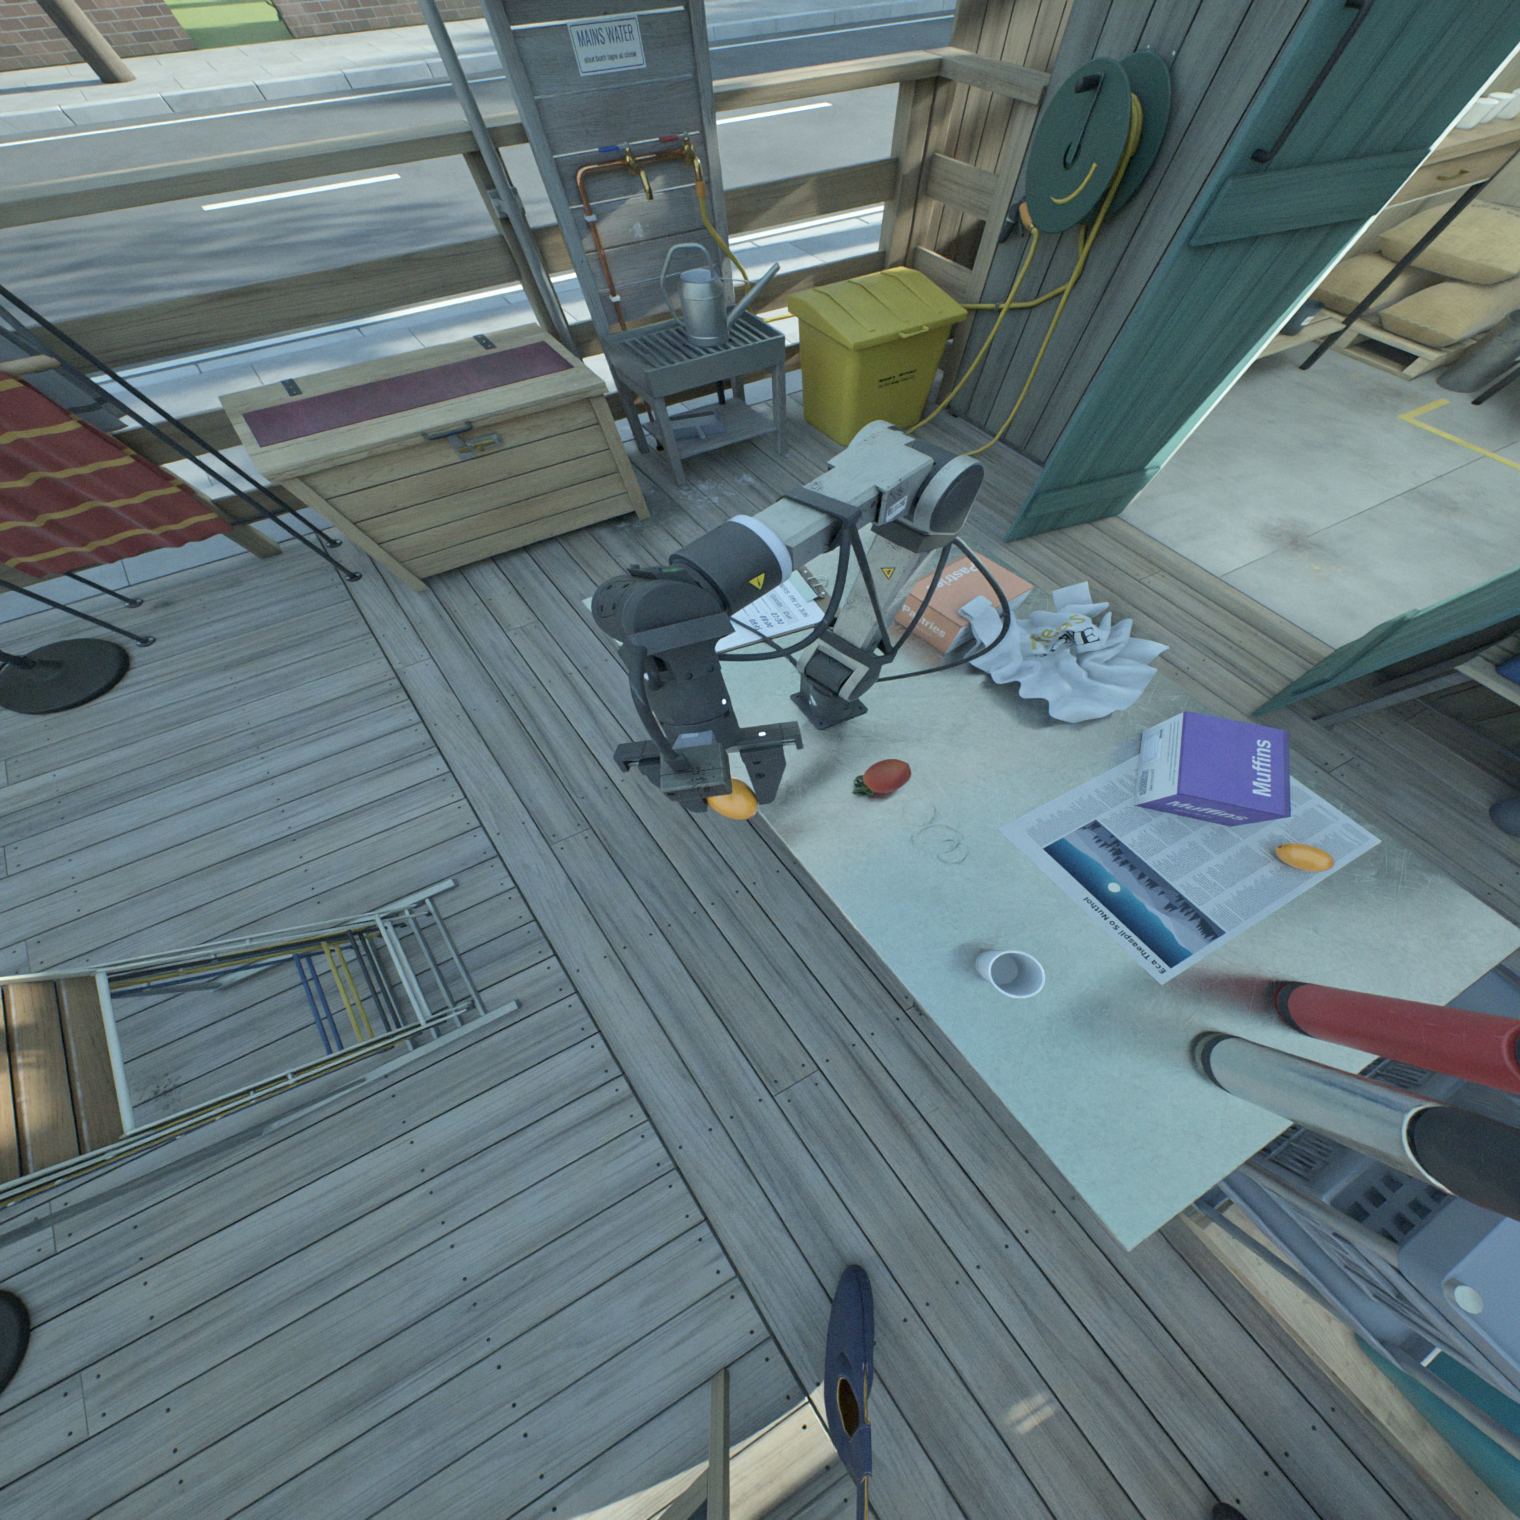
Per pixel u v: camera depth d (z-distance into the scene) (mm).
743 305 1751
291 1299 1060
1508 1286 464
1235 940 591
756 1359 1018
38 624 1885
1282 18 1119
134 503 1487
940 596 723
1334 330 2394
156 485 1475
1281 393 2520
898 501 332
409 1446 968
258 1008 1306
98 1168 800
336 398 1527
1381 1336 688
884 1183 1141
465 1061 1251
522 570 1999
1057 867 630
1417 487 2198
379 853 1488
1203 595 1927
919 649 783
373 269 1489
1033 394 2083
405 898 1429
